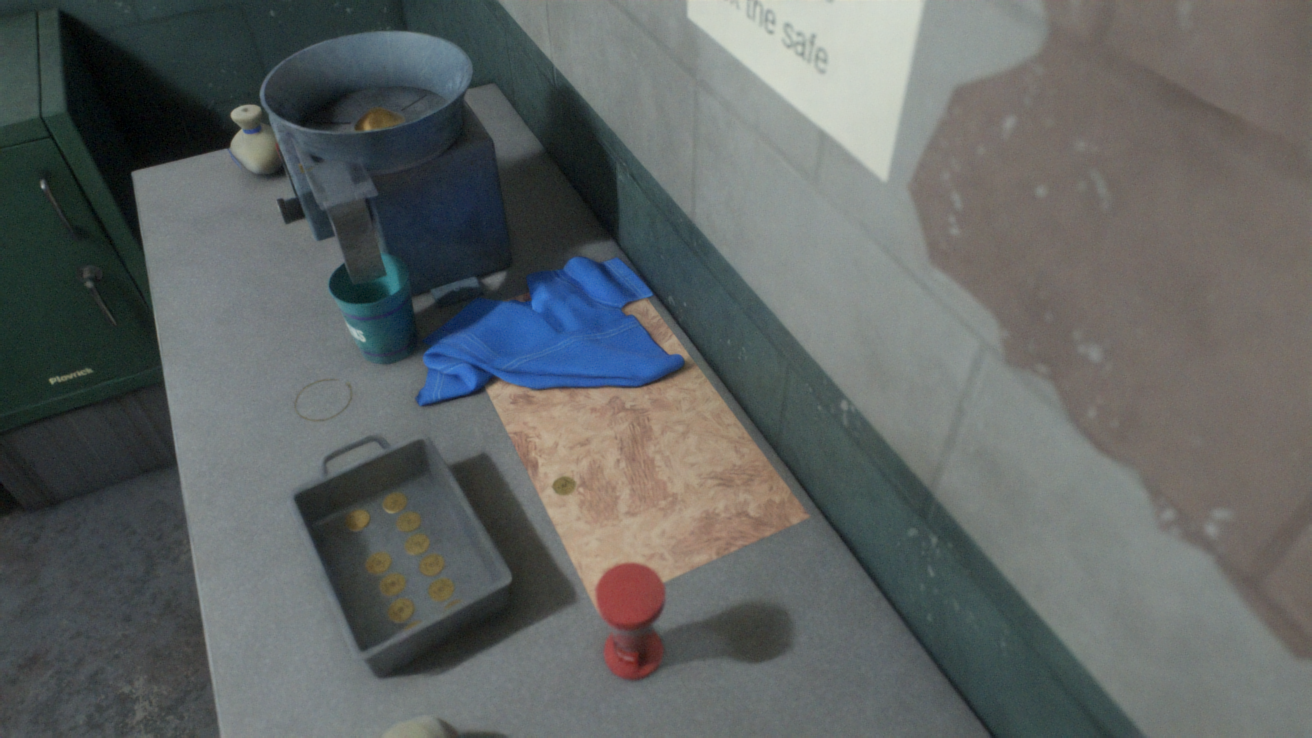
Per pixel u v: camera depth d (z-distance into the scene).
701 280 1.005
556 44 1.187
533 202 1.293
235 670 0.806
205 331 1.118
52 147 1.534
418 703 0.781
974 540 0.684
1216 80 0.394
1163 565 0.517
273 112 0.976
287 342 1.101
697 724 0.763
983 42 0.510
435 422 1.006
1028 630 0.659
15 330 1.714
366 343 1.043
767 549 0.882
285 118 0.996
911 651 0.805
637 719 0.767
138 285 1.762
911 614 0.815
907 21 0.560
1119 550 0.546
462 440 0.987
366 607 0.843
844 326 0.755
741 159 0.823
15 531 1.981
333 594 0.795
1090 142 0.466
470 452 0.975
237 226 1.268
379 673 0.790
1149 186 0.442
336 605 0.788
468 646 0.818
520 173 1.345
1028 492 0.606
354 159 0.979
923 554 0.760
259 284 1.179
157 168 1.375
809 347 0.824
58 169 1.561
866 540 0.848
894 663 0.797
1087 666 0.610
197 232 1.260
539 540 0.895
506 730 0.763
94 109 1.763
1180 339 0.455
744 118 0.792
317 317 1.132
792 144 0.734
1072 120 0.472
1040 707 0.677
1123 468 0.521
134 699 1.708
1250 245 0.405
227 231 1.261
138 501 2.030
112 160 1.755
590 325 1.091
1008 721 0.725
